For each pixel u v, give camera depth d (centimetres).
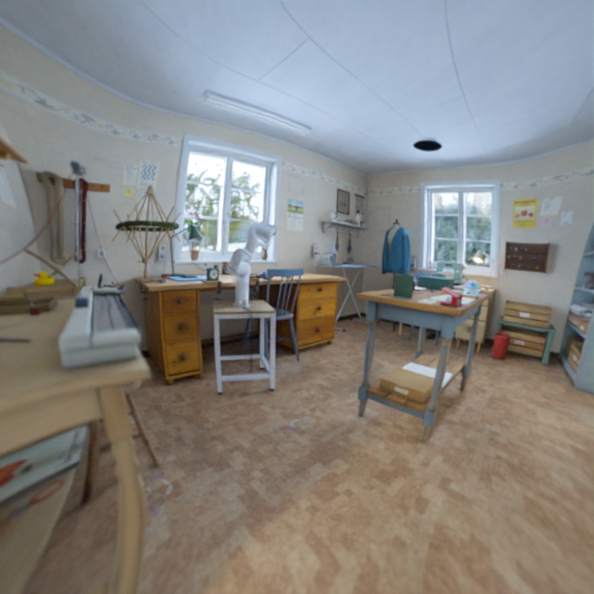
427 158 309.5
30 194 151.7
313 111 224.3
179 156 223.2
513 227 267.3
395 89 170.4
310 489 97.7
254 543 71.1
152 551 68.8
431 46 130.0
